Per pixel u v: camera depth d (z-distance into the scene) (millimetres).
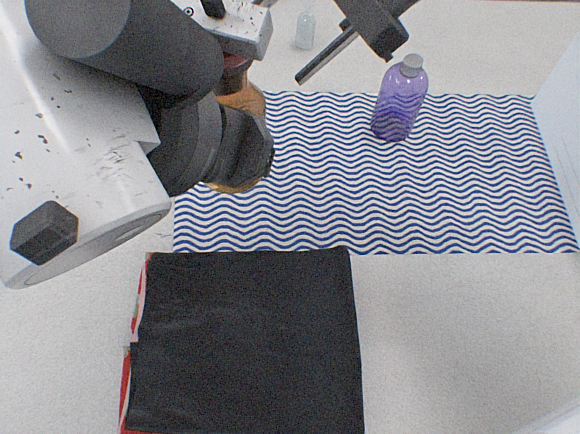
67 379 552
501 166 734
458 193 706
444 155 739
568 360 594
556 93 726
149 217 184
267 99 776
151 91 230
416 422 549
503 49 865
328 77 808
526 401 567
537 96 776
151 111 230
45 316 587
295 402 534
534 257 661
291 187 696
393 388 566
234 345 550
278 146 731
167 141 234
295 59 825
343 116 767
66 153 161
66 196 158
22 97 159
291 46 840
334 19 881
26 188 157
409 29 878
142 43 160
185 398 531
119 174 169
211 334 548
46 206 146
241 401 534
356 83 805
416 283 633
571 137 689
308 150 730
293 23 870
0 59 159
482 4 925
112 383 553
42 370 556
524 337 605
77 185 160
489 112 787
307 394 537
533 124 779
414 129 761
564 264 658
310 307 583
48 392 544
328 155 727
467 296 628
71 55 150
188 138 248
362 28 352
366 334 596
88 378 554
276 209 676
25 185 157
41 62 165
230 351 550
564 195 702
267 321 566
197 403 529
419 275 639
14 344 568
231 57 375
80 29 149
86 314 590
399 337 597
